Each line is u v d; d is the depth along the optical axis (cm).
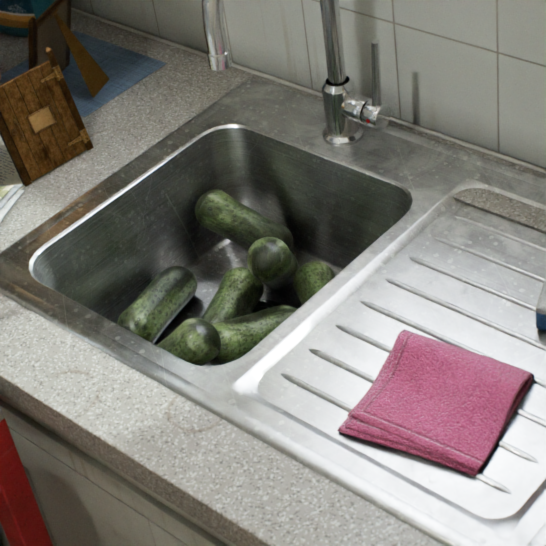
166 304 159.1
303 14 163.3
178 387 127.9
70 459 145.1
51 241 150.8
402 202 151.3
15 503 139.9
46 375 132.4
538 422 118.7
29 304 141.5
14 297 142.9
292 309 154.3
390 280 137.5
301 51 167.7
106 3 192.2
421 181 150.3
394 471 116.3
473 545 107.9
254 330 150.1
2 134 157.6
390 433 119.2
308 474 117.1
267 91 170.9
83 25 193.5
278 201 168.2
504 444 117.0
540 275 135.2
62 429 129.9
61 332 137.6
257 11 169.2
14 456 137.3
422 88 156.1
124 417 126.1
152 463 120.7
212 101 171.2
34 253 149.1
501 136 151.6
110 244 158.2
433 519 110.8
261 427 122.0
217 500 116.1
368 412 121.5
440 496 113.3
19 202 158.2
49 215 155.2
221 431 122.8
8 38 193.4
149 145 164.7
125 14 190.4
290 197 166.0
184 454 121.1
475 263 138.2
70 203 156.1
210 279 168.3
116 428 125.0
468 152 153.5
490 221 143.6
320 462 117.5
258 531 112.6
